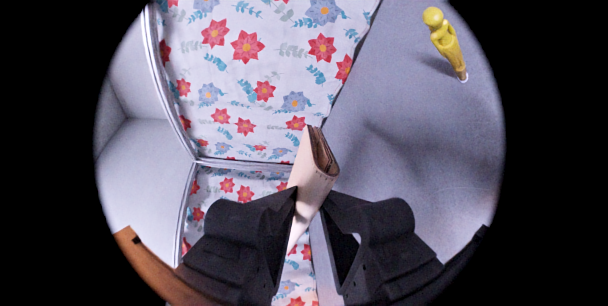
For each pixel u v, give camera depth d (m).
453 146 0.078
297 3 0.161
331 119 0.387
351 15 0.180
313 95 0.365
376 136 0.210
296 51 0.251
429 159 0.109
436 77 0.091
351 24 0.198
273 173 0.620
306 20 0.202
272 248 0.054
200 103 0.319
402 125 0.156
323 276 0.282
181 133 0.343
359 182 0.243
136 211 0.256
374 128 0.216
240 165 0.541
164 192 0.404
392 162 0.171
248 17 0.180
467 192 0.053
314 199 0.067
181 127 0.339
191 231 0.324
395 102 0.167
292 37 0.229
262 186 0.546
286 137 0.490
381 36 0.170
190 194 0.412
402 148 0.154
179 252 0.227
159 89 0.203
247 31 0.201
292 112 0.407
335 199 0.062
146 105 0.534
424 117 0.118
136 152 0.425
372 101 0.221
